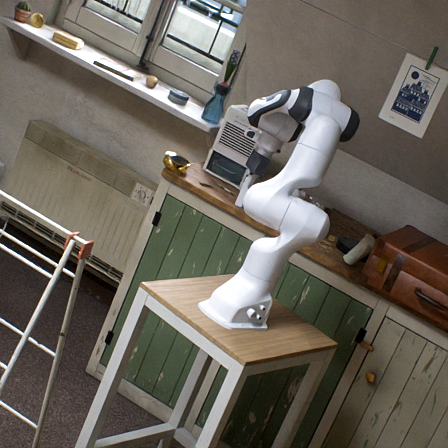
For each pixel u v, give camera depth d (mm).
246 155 3890
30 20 4520
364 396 3634
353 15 3602
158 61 4505
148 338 3957
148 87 4333
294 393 3741
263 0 3814
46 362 4039
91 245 2530
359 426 3656
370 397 3626
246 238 3744
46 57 4667
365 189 4147
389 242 3493
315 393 3707
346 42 3716
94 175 4496
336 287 3626
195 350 3882
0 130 4817
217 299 3153
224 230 3771
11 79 4757
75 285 2588
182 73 4466
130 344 3230
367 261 3522
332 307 3641
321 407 3705
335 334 3648
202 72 4427
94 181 4497
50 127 4614
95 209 4512
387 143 3973
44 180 4600
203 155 4415
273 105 3462
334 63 3830
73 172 4534
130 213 4445
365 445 3656
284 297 3709
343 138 3238
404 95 3331
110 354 4034
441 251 3638
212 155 3959
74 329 4368
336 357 3658
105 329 4029
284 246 3127
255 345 3086
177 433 3680
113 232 4491
